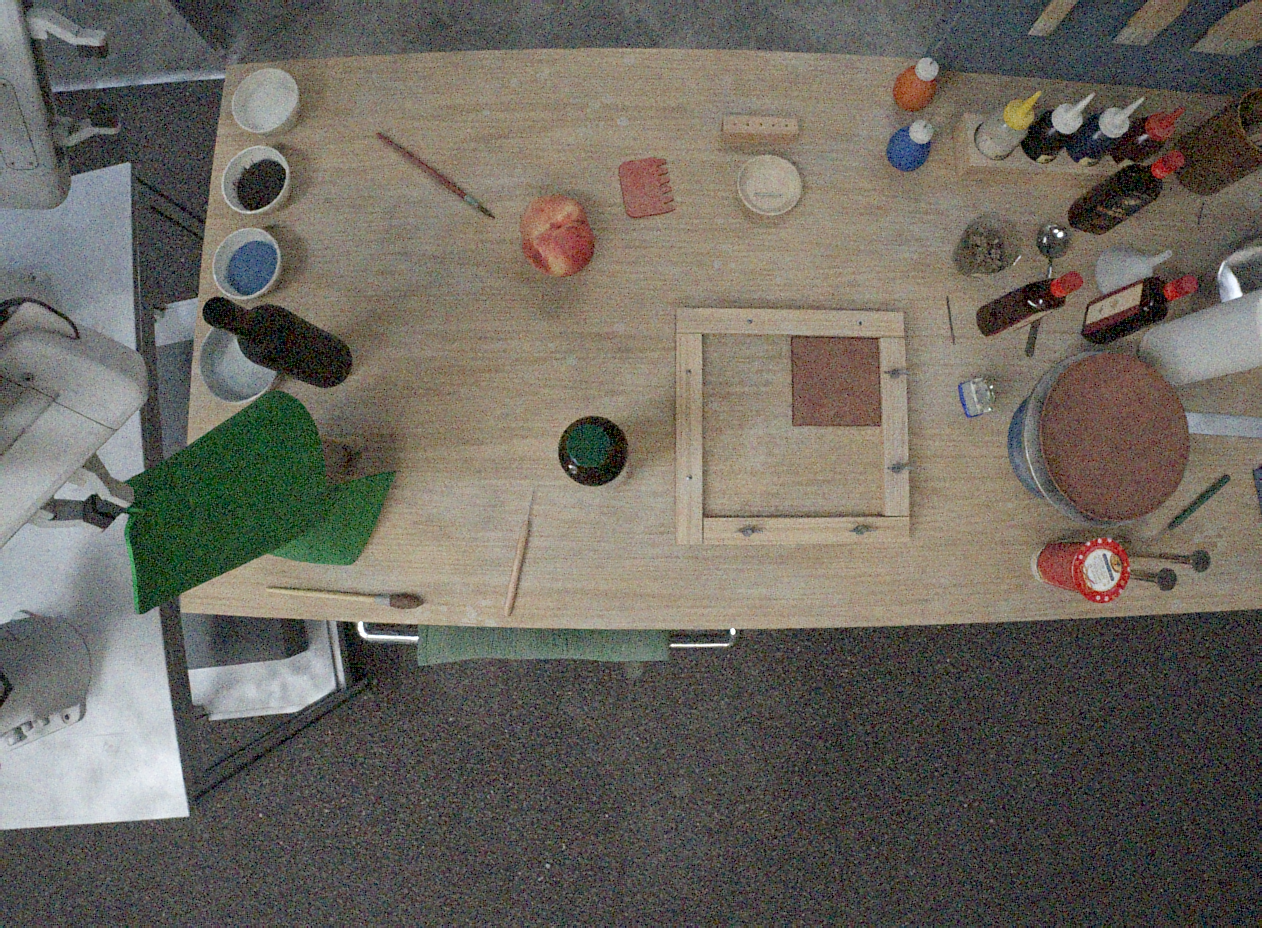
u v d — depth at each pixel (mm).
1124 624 1667
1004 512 840
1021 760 1636
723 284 866
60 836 1613
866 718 1648
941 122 888
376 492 791
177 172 1780
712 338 848
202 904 1599
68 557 955
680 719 1649
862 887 1608
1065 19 770
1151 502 729
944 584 832
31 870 1603
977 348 859
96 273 996
